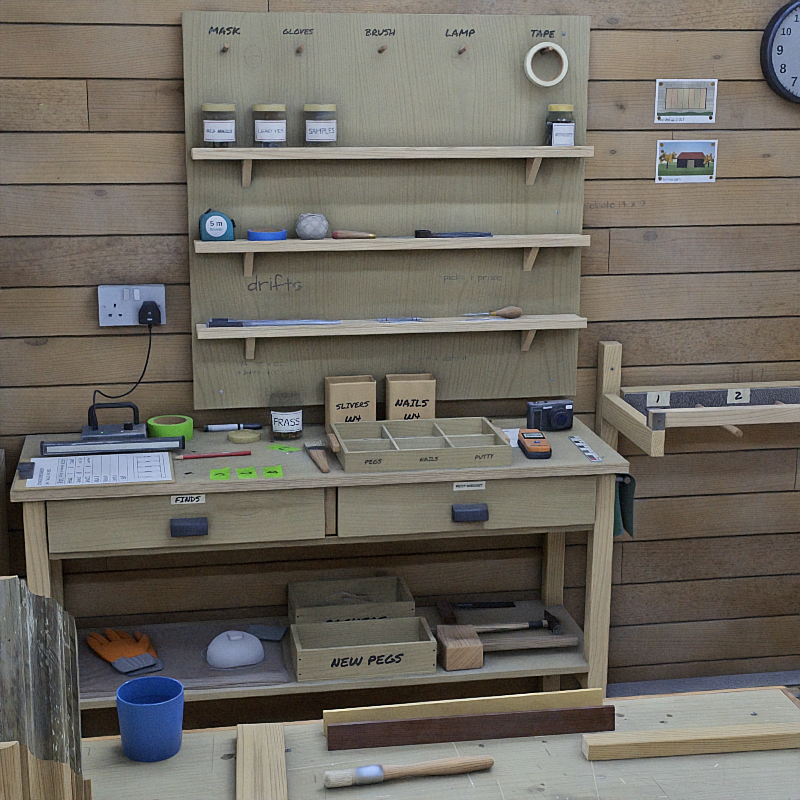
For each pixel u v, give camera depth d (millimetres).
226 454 3105
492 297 3326
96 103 3124
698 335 3509
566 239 3227
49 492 2876
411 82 3173
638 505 3591
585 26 3212
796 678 3612
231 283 3209
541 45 3168
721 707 1946
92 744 1830
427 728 1835
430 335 3321
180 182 3197
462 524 3067
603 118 3335
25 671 1507
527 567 3577
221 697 3077
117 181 3172
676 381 3528
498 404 3459
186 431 3223
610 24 3285
